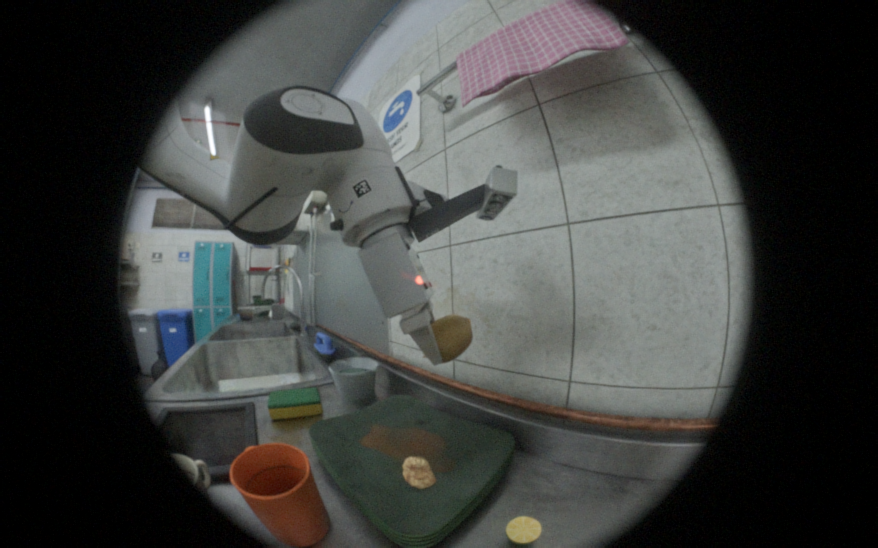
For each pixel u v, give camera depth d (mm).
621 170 182
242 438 266
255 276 2707
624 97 155
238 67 708
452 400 338
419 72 459
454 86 370
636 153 164
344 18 669
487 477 167
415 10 525
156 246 1458
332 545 88
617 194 190
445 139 391
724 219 92
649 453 118
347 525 119
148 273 1352
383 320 538
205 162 132
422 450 232
